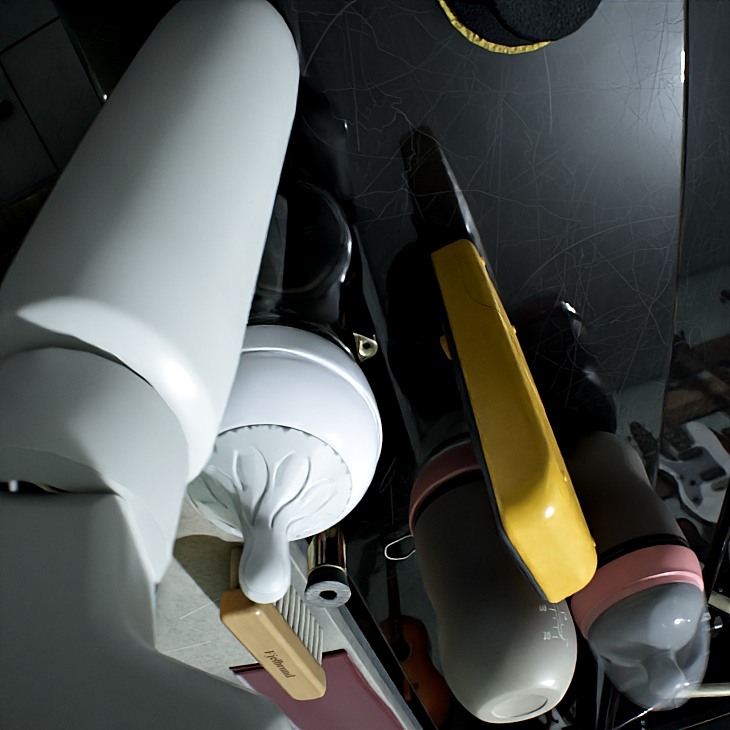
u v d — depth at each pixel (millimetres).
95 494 65
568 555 185
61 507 62
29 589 54
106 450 66
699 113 367
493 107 231
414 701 1949
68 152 1154
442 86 225
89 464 64
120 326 75
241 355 156
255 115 137
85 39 205
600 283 288
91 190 91
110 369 73
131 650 52
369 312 294
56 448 62
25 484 89
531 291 290
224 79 134
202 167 106
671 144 242
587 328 306
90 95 1085
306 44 213
